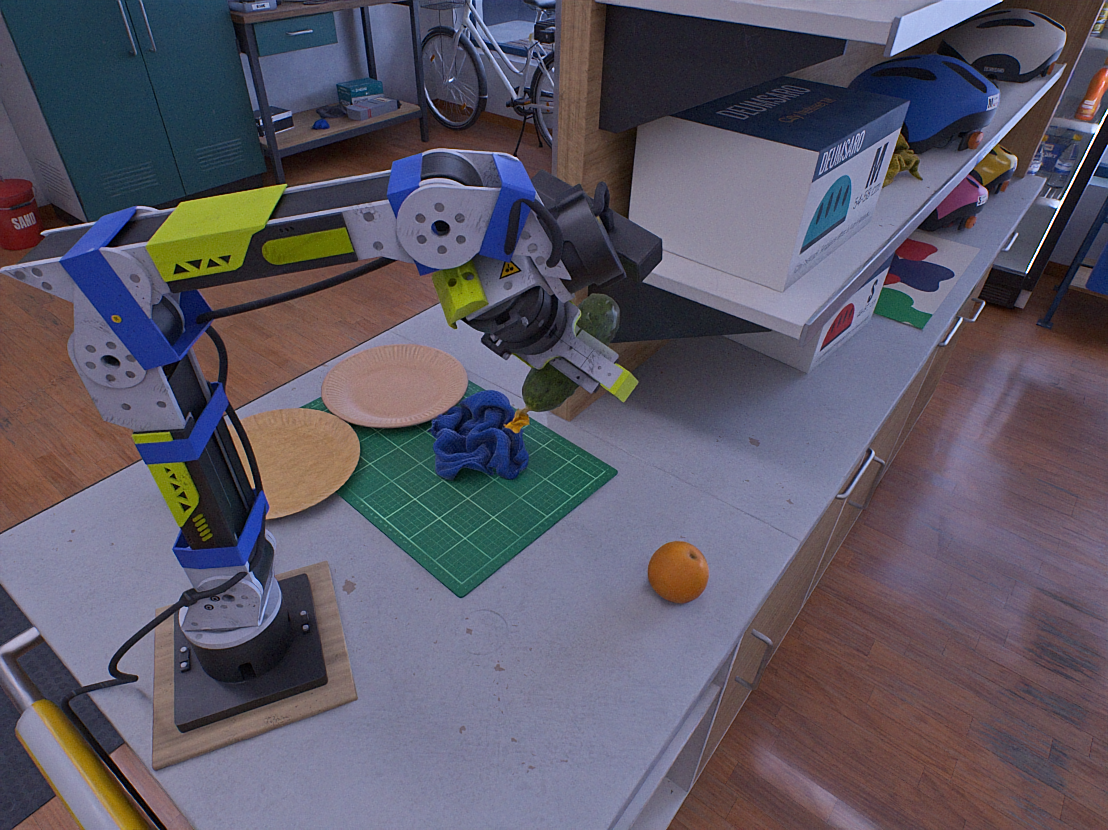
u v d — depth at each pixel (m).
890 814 1.471
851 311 1.208
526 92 4.534
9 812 1.432
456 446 0.995
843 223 0.876
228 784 0.648
